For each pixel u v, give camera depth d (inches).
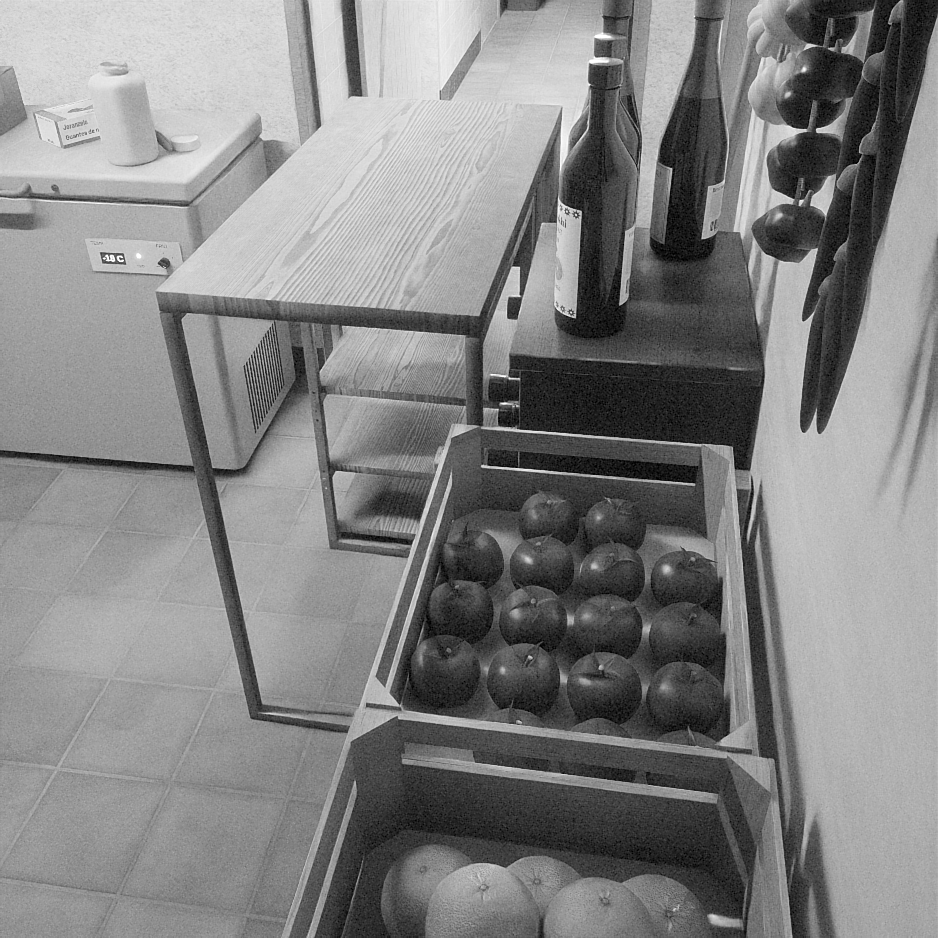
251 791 75.48
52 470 109.64
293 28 101.07
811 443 31.50
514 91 228.60
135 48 104.75
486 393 86.33
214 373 99.64
